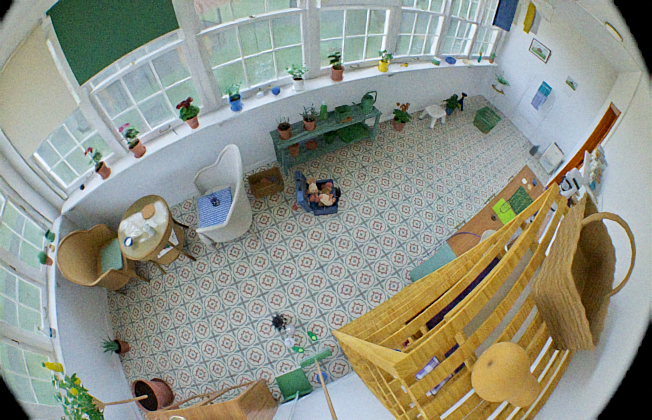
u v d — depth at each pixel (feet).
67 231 4.660
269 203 7.794
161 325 5.413
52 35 1.304
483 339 0.869
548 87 6.773
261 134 7.494
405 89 8.899
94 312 4.543
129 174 5.686
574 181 1.906
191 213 7.623
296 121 7.780
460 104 10.882
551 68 6.062
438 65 7.736
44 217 3.554
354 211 7.563
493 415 0.808
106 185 5.348
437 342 0.910
